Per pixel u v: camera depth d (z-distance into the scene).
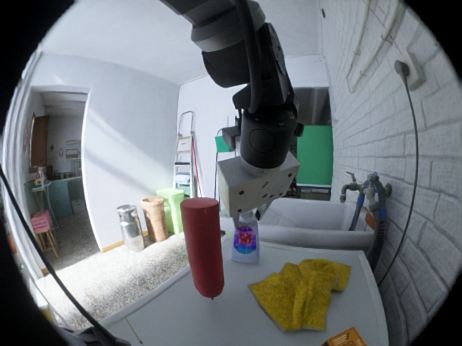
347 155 0.959
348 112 0.814
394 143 0.304
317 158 1.721
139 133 1.767
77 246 1.067
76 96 1.345
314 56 1.337
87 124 1.033
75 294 0.401
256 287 0.252
